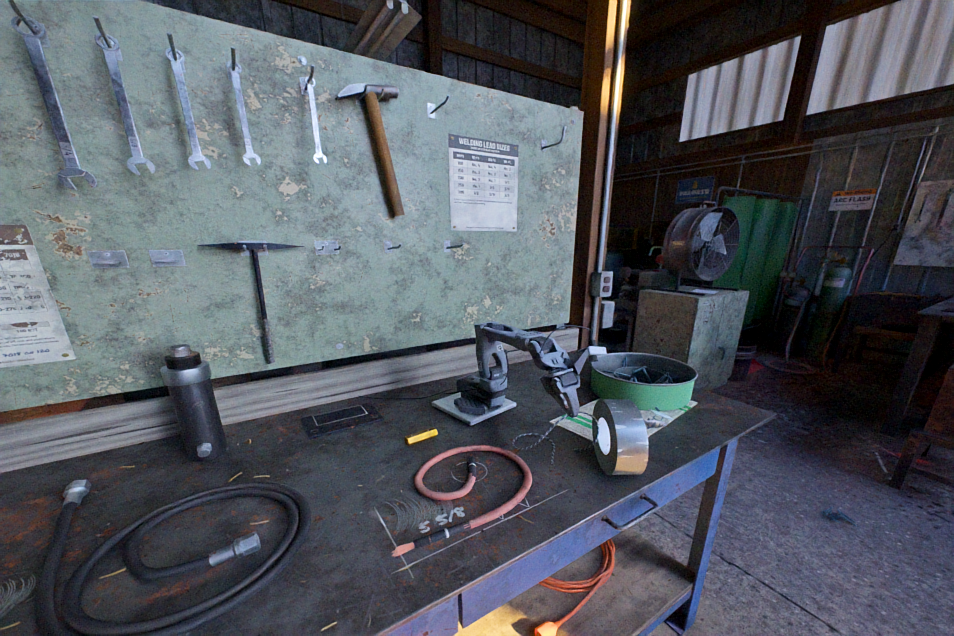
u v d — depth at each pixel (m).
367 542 0.508
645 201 5.139
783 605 1.184
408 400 0.953
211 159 0.713
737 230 2.661
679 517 1.557
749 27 4.019
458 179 0.986
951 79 3.007
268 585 0.445
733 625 1.123
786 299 3.596
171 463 0.685
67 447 0.694
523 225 1.139
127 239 0.680
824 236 3.663
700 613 1.158
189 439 0.673
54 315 0.654
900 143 3.158
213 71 0.683
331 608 0.418
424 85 0.883
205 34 0.665
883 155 3.249
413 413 0.882
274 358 0.863
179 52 0.623
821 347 3.446
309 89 0.730
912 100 3.201
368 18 2.354
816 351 3.473
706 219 2.564
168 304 0.735
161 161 0.677
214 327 0.786
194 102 0.680
